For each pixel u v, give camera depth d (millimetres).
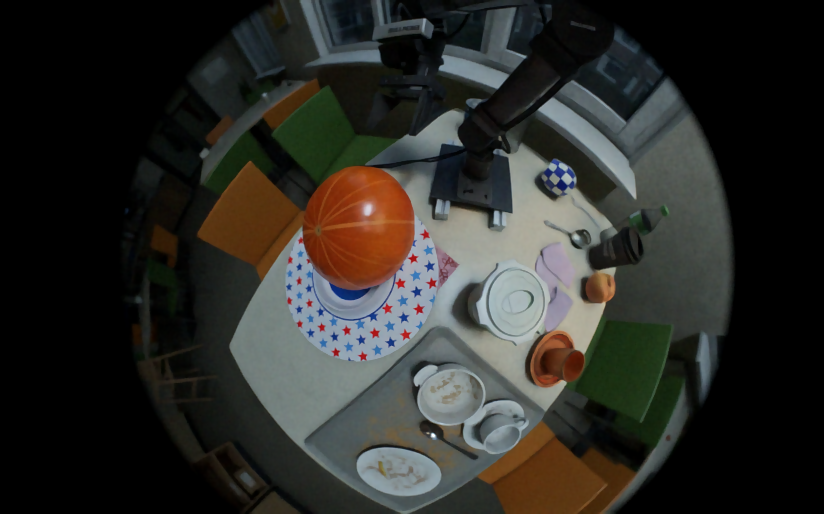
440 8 70
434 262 360
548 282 363
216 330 987
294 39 405
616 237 272
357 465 240
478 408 251
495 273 240
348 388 315
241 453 572
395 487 229
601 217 411
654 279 395
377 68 586
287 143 494
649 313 487
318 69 718
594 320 339
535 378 297
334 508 563
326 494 627
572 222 402
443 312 354
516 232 392
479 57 373
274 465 659
